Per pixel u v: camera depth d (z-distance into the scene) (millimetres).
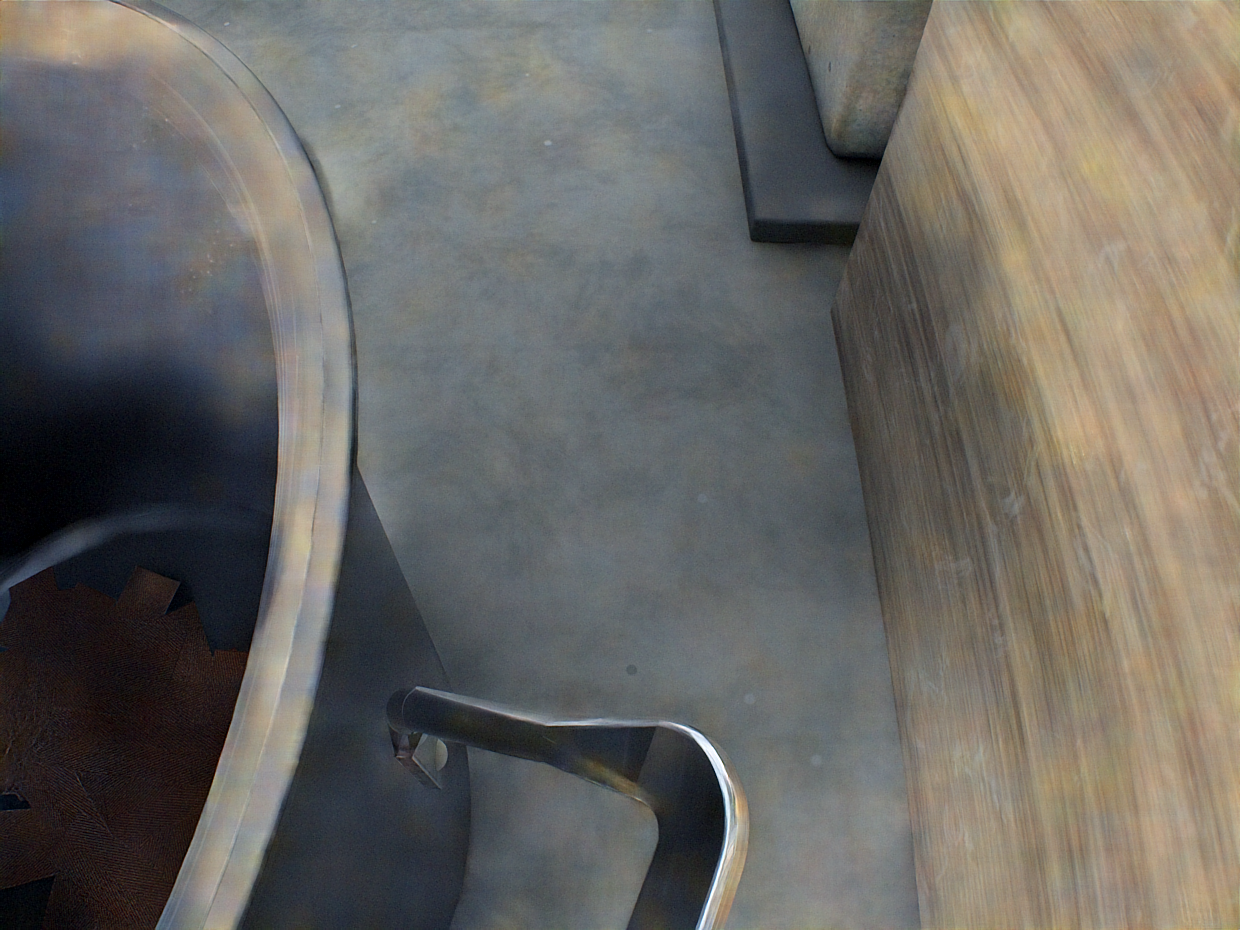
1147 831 194
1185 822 179
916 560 365
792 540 430
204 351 291
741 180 553
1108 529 221
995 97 280
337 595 111
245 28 635
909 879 351
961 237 315
